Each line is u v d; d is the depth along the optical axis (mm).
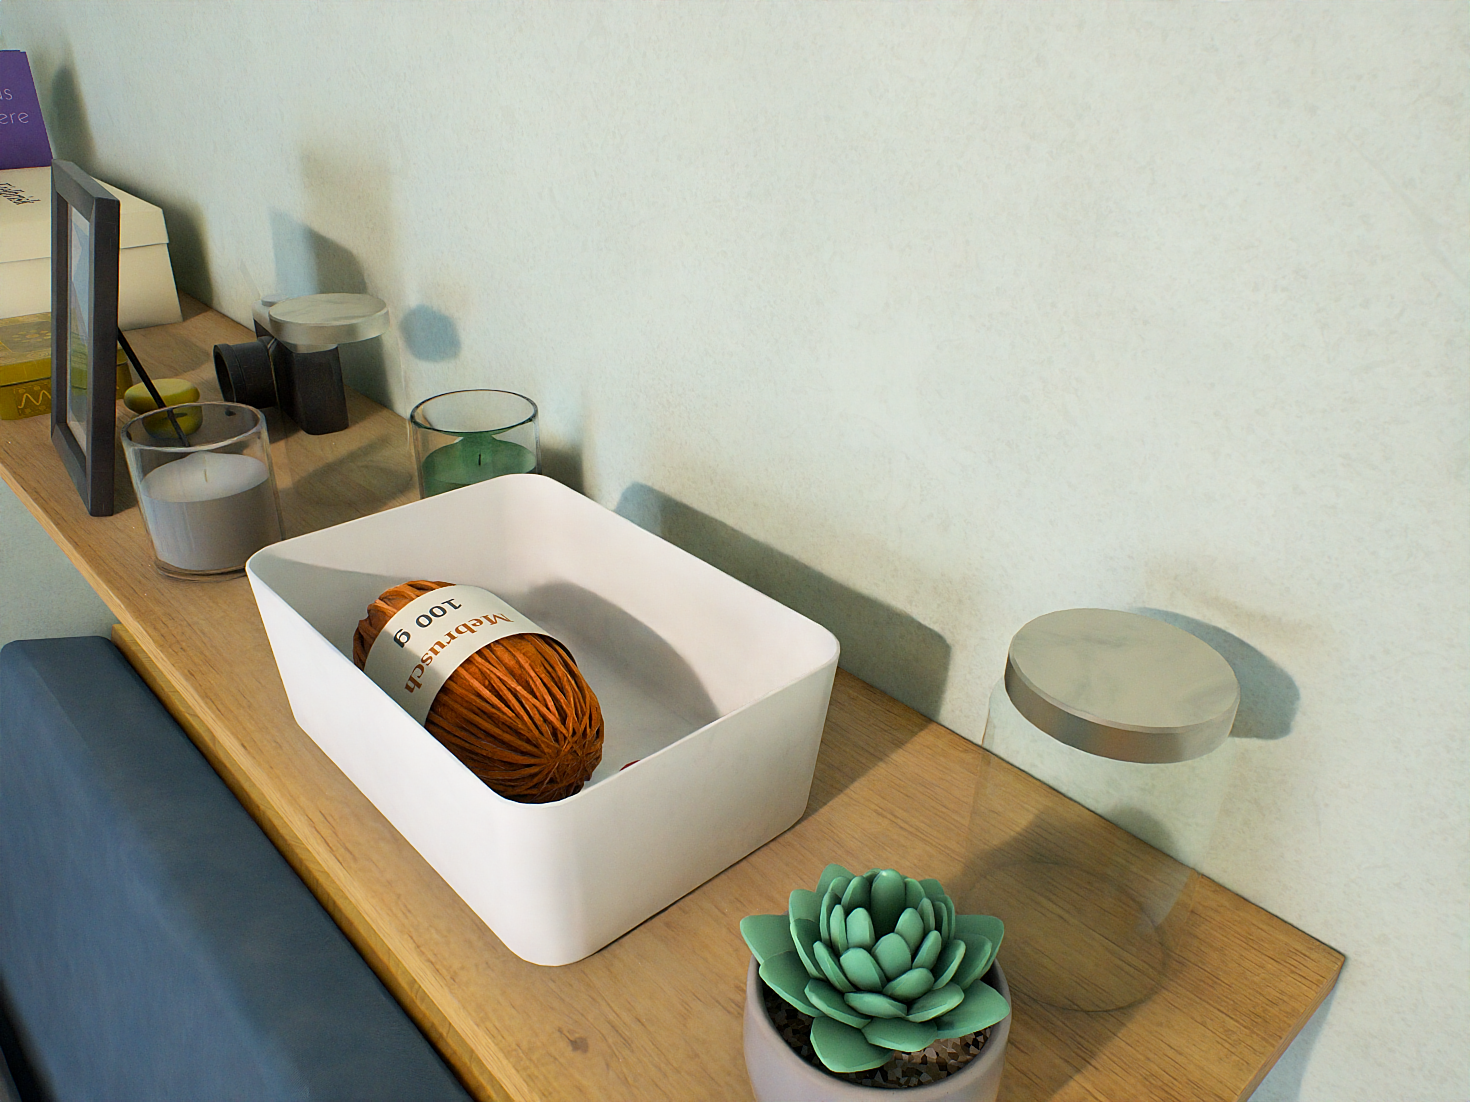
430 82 755
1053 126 433
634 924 444
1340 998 456
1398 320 365
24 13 1401
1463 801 397
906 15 466
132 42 1152
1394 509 384
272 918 1252
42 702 1585
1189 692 376
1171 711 366
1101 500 468
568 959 426
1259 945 450
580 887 408
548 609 650
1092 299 443
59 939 1517
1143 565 462
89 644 1769
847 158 512
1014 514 503
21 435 884
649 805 415
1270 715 441
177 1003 1225
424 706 473
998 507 509
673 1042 402
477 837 410
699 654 554
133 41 1149
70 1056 1489
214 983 1165
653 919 453
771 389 597
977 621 539
